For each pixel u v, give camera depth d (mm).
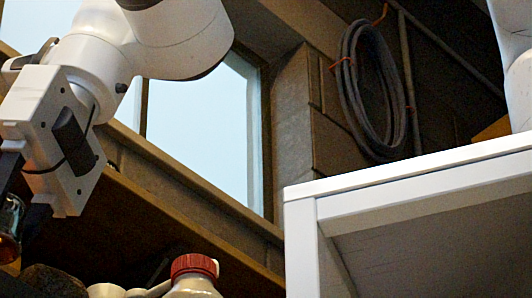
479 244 1113
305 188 1077
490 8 1397
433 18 4159
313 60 3443
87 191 1444
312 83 3377
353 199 1056
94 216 2228
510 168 1029
